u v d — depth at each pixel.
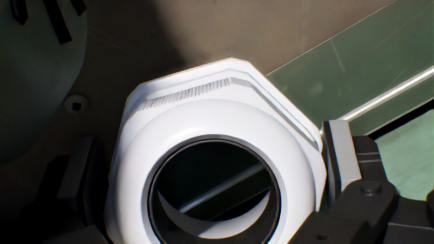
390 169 0.334
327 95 0.348
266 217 0.270
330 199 0.259
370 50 0.352
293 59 0.377
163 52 0.371
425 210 0.230
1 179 0.400
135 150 0.252
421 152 0.331
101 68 0.372
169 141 0.249
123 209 0.254
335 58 0.360
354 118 0.334
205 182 0.354
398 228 0.226
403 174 0.329
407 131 0.342
